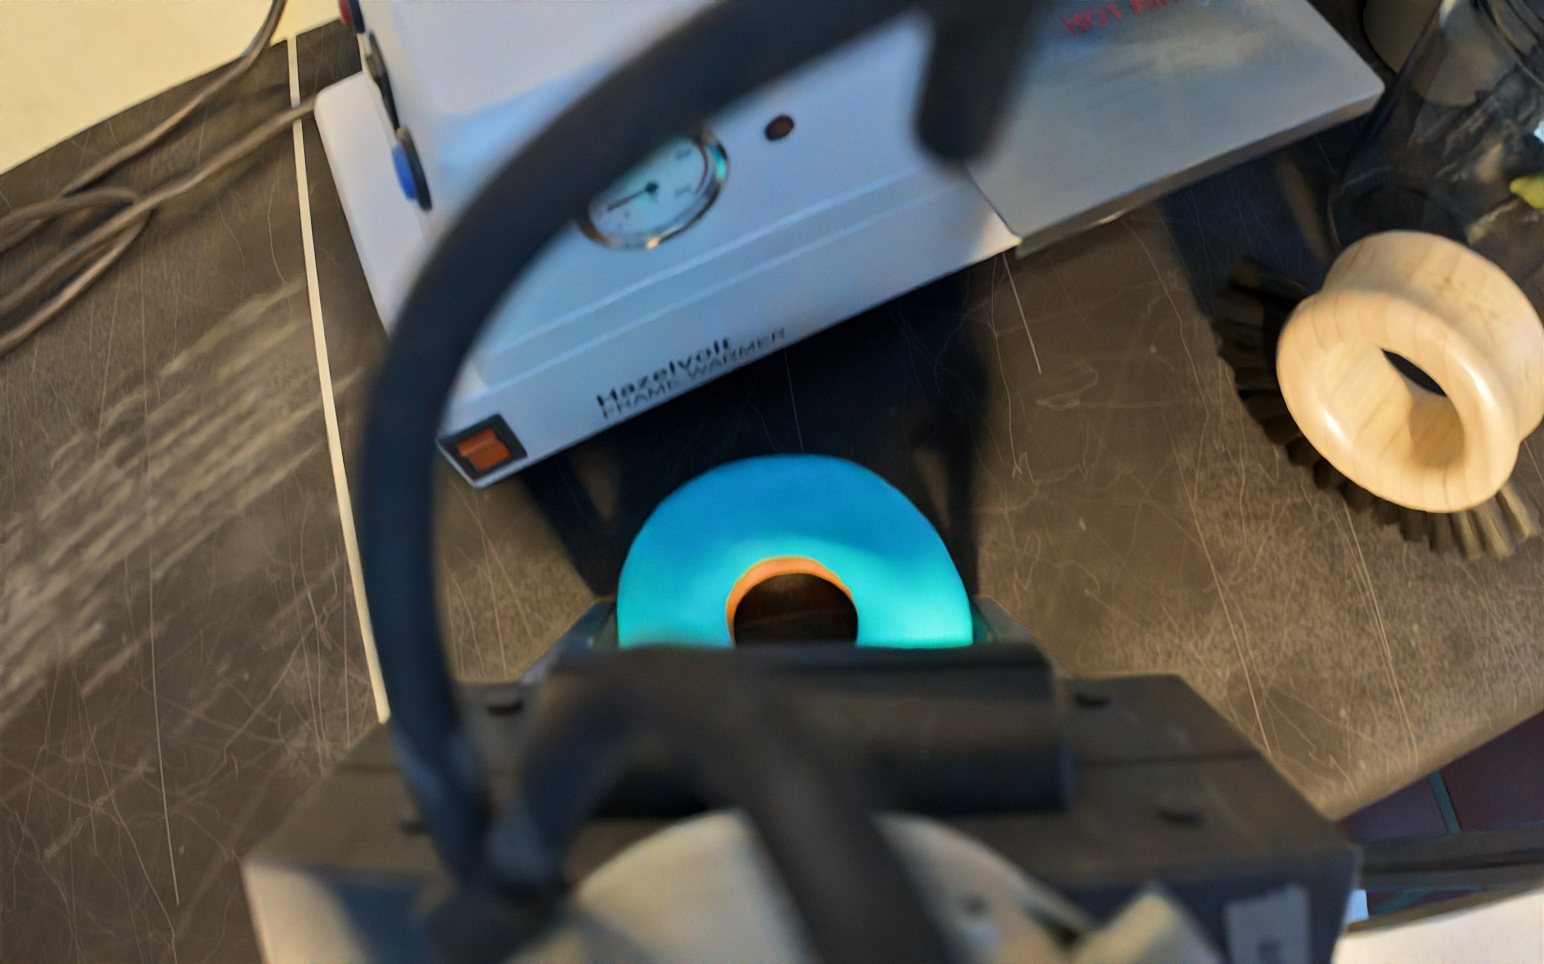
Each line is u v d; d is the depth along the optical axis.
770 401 0.321
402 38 0.196
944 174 0.264
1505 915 0.254
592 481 0.315
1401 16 0.336
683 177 0.220
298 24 0.391
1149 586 0.295
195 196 0.366
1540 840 0.553
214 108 0.382
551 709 0.073
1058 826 0.118
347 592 0.306
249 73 0.388
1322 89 0.246
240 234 0.357
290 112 0.367
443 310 0.060
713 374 0.305
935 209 0.278
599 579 0.304
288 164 0.367
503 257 0.058
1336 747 0.275
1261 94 0.245
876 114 0.231
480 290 0.059
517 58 0.191
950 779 0.121
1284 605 0.290
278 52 0.391
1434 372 0.218
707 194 0.225
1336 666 0.283
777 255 0.263
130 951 0.269
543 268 0.226
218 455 0.325
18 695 0.299
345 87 0.297
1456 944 0.253
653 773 0.122
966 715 0.125
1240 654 0.286
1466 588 0.288
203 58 0.385
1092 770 0.133
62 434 0.332
